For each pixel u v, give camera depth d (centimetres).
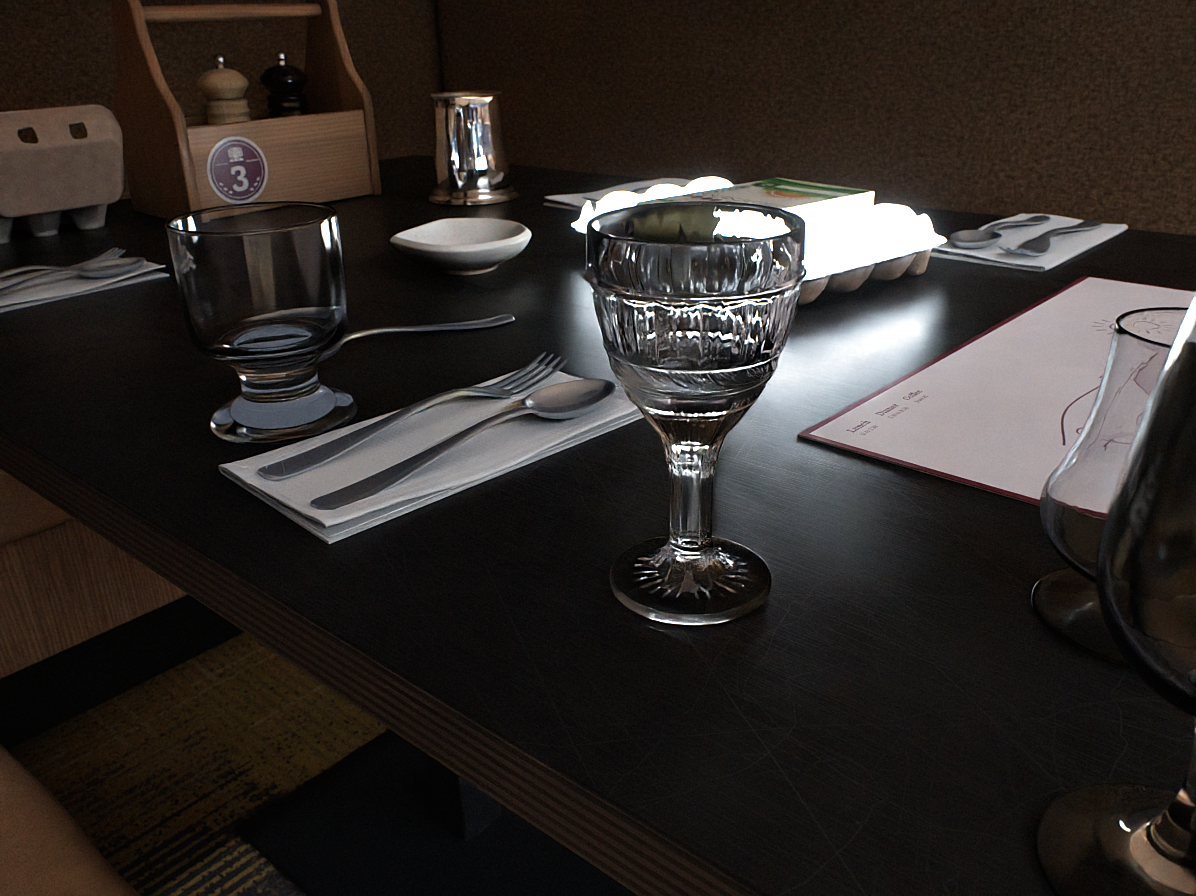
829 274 71.0
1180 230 135.7
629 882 28.8
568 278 83.2
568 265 87.5
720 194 84.2
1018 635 35.0
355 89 120.2
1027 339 64.8
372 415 55.9
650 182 125.1
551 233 100.2
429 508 45.2
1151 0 129.3
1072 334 65.5
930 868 25.7
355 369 63.2
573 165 203.8
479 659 34.5
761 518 43.4
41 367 65.3
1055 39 138.0
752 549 41.0
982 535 41.6
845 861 26.0
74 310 78.1
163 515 45.2
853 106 160.1
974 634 35.1
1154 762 29.0
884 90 155.9
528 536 42.5
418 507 45.1
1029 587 37.8
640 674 33.5
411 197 122.2
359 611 37.5
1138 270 80.7
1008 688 32.3
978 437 50.5
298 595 38.7
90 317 76.1
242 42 185.8
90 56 166.7
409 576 39.7
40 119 95.9
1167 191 135.2
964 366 60.4
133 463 50.7
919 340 65.6
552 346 66.5
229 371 63.5
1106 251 86.9
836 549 40.8
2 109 158.8
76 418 56.7
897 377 59.3
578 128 199.7
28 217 103.8
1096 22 134.1
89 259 94.9
